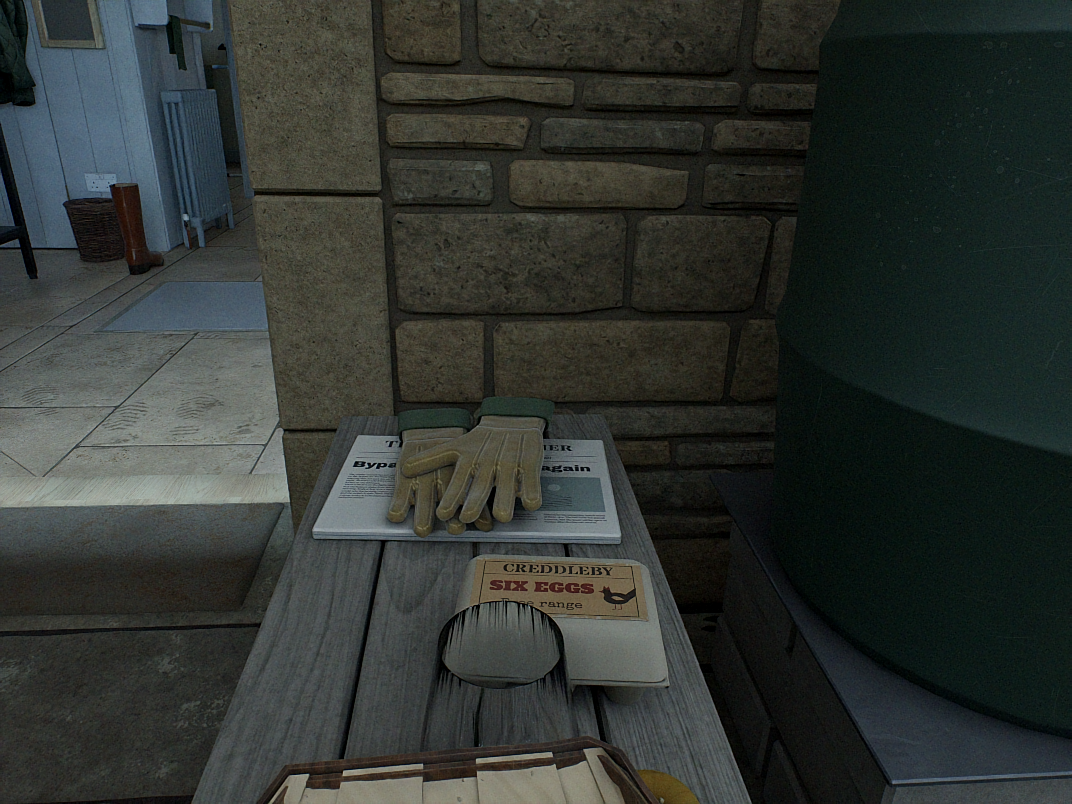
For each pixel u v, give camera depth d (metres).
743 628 1.042
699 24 0.929
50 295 2.973
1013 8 0.489
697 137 0.987
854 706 0.681
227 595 1.288
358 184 0.974
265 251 0.999
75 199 3.500
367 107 0.938
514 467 0.727
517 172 0.988
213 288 3.108
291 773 0.340
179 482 1.650
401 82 0.931
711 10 0.924
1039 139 0.494
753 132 0.988
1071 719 0.632
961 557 0.618
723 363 1.123
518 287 1.048
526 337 1.080
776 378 1.136
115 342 2.489
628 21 0.921
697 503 1.217
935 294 0.571
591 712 0.513
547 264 1.038
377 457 0.821
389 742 0.486
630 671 0.492
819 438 0.716
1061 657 0.608
